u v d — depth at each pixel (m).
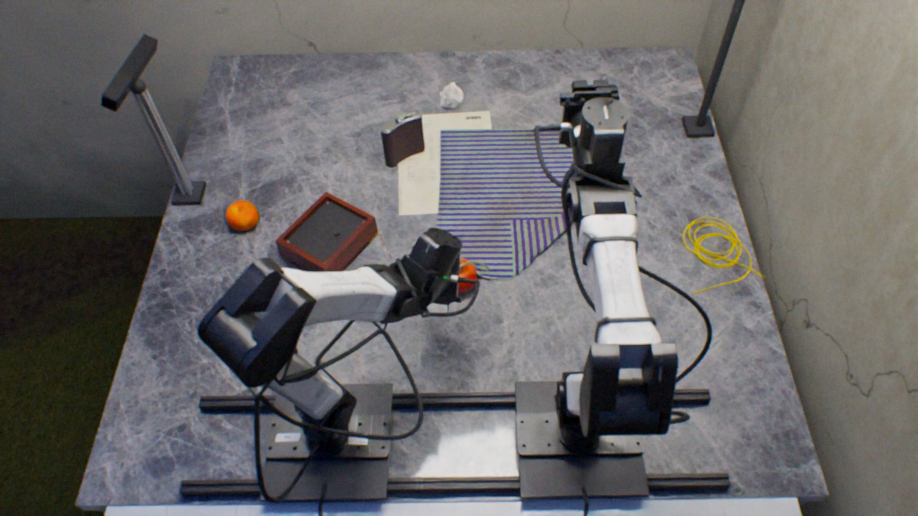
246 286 0.833
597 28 1.864
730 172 1.684
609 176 0.909
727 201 1.477
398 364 1.268
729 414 1.201
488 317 1.323
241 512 1.123
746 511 1.109
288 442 1.148
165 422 1.211
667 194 1.492
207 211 1.488
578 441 1.101
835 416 1.210
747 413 1.201
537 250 1.399
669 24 1.854
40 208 2.426
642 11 1.823
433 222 1.459
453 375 1.254
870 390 1.102
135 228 2.430
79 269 2.332
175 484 1.148
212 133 1.626
